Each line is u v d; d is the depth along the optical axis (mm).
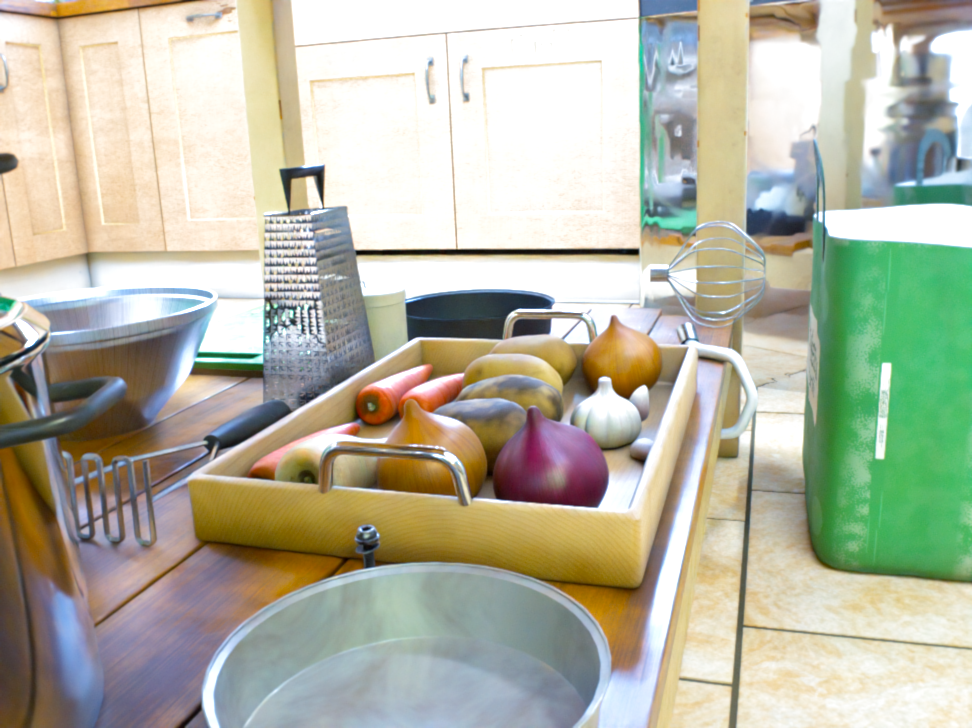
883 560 870
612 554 482
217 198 2598
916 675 716
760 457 1218
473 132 2312
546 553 494
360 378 783
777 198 1452
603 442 675
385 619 440
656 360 795
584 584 494
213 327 1172
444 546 513
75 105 2660
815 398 952
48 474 352
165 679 418
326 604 425
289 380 823
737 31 1082
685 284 1579
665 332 1099
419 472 545
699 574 905
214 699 344
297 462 555
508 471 534
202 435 780
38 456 344
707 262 1164
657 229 1585
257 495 544
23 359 328
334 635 429
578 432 548
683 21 1471
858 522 868
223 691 361
